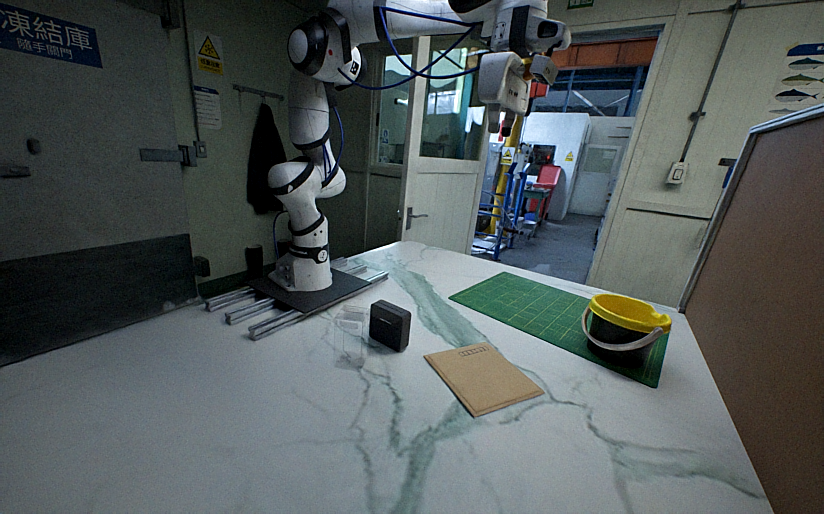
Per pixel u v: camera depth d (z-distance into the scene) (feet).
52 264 6.142
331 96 2.805
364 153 10.036
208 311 2.937
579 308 3.661
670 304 6.716
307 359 2.402
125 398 1.914
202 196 8.575
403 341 2.561
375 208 10.308
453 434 1.864
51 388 1.939
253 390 2.060
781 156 2.574
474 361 2.512
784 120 2.545
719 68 5.560
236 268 9.945
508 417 2.024
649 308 2.767
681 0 5.566
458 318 3.210
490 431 1.907
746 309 2.409
